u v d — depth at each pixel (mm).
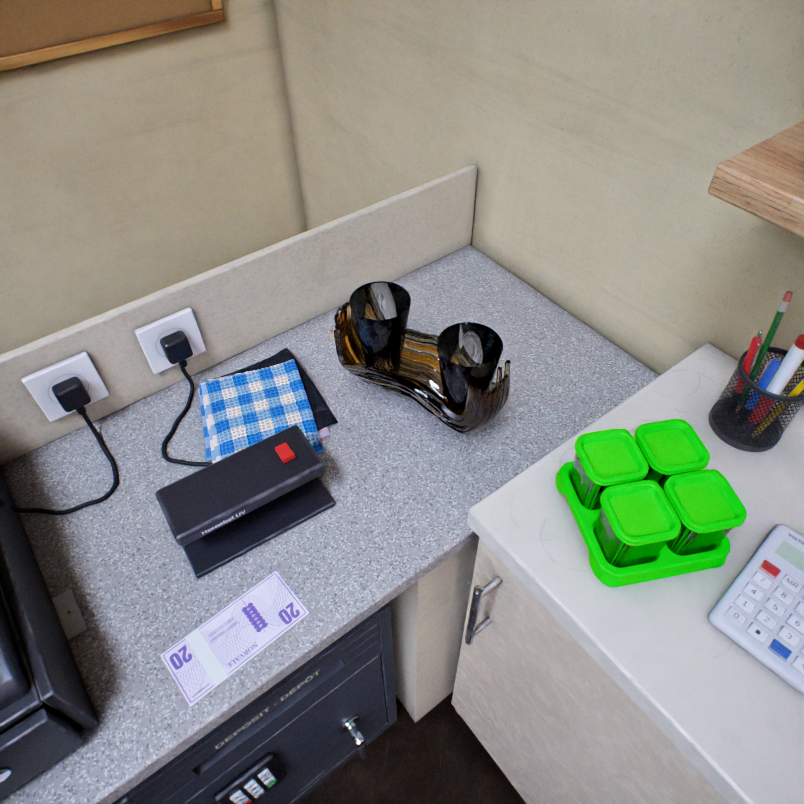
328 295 1037
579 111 856
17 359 770
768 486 696
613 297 965
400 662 1173
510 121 969
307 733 1015
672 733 544
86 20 1182
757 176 491
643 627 591
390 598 737
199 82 1389
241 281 909
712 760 516
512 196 1045
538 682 821
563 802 976
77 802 585
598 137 851
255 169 1604
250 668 665
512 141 986
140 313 838
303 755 1077
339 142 1431
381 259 1063
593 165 880
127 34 1231
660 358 945
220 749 853
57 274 1453
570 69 837
